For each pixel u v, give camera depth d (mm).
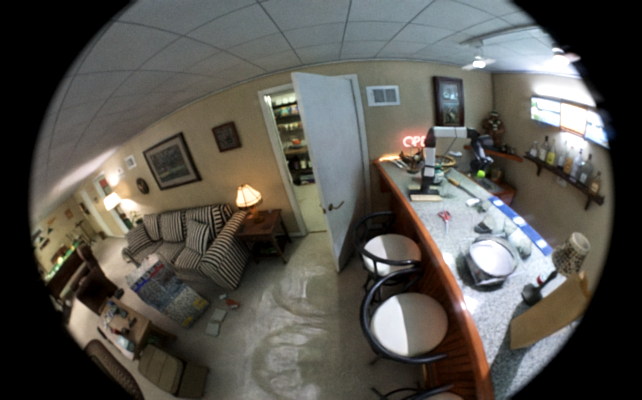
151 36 215
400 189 1195
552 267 321
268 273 1931
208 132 1682
